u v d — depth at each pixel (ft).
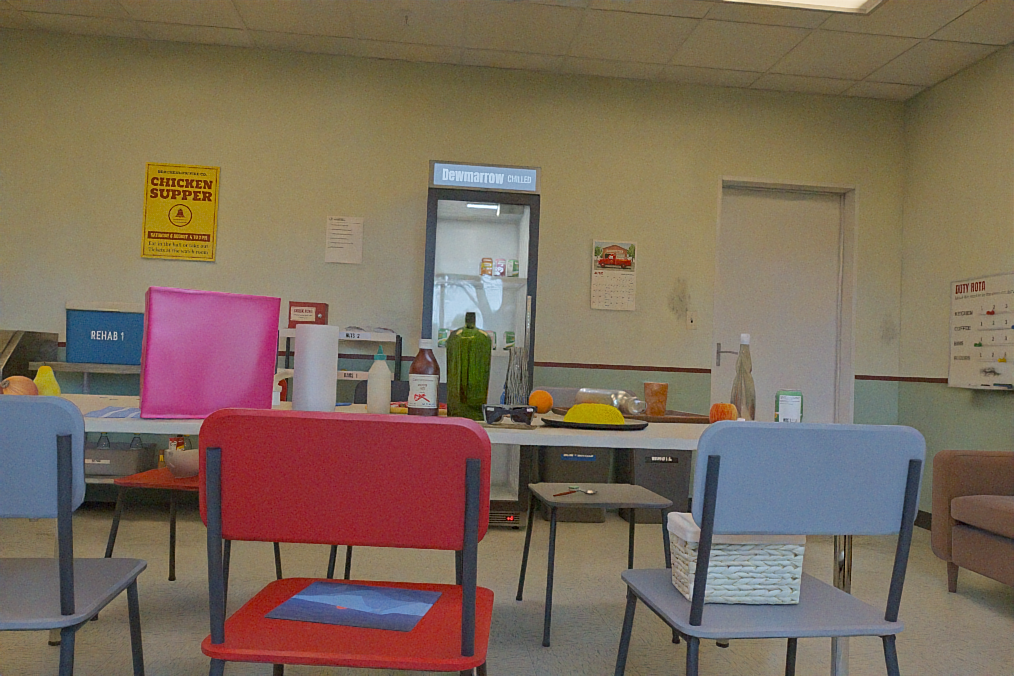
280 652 3.722
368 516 3.700
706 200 15.860
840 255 16.612
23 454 3.979
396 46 14.618
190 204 14.726
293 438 3.660
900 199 16.307
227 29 14.108
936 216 15.207
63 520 4.008
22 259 14.439
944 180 15.014
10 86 14.493
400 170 15.219
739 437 4.255
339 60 15.147
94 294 14.558
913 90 15.759
